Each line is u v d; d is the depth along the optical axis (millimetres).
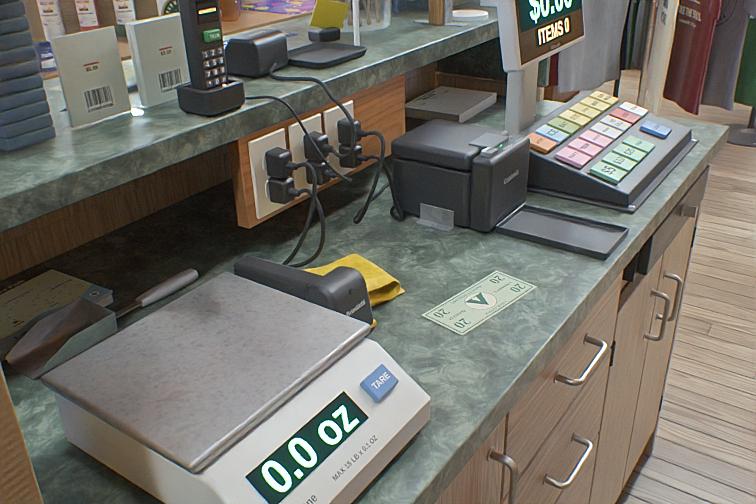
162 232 1145
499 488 904
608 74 3397
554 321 884
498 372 798
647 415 1717
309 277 856
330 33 1287
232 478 570
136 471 633
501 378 788
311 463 608
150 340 711
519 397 808
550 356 867
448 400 758
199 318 744
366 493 647
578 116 1362
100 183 780
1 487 471
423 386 780
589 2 3144
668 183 1258
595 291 962
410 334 869
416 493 645
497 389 772
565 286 958
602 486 1470
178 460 566
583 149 1244
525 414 916
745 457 1902
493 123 1588
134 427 598
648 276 1326
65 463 693
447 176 1092
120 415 612
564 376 981
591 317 1065
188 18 859
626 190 1162
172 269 1034
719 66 3054
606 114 1417
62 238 1087
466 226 1115
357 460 629
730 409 2071
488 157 1055
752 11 2835
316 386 661
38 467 689
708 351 2321
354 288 828
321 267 1000
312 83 1037
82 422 660
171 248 1094
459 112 1595
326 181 1061
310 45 1221
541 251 1048
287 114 999
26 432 734
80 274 1029
